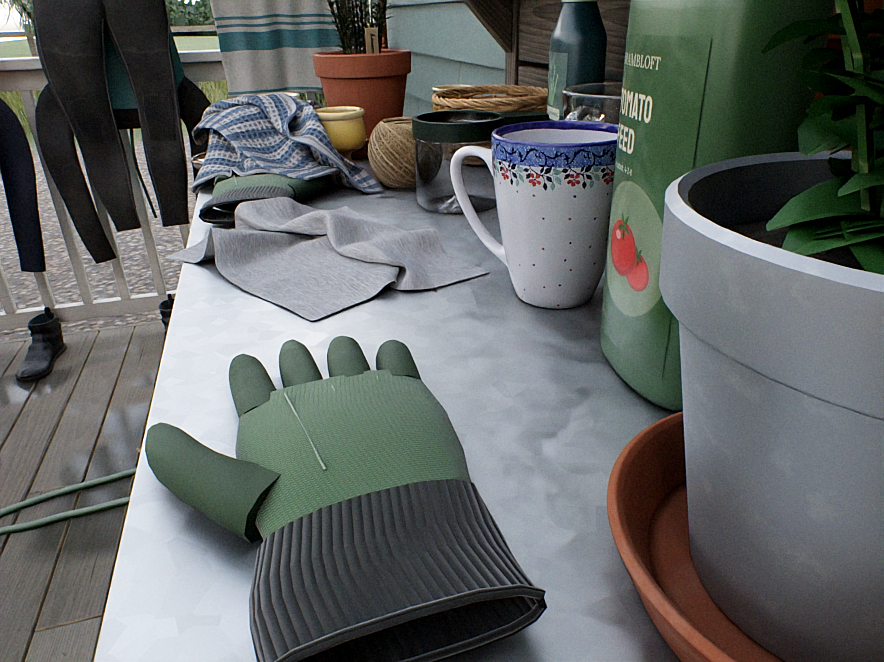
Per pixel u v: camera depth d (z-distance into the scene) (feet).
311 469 0.796
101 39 5.974
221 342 1.297
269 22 6.344
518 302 1.436
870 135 0.472
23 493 5.191
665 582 0.699
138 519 0.842
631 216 1.001
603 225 1.287
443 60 5.093
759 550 0.563
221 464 0.818
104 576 4.391
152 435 0.909
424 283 1.509
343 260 1.678
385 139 2.296
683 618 0.571
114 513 4.952
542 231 1.281
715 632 0.642
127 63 6.139
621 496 0.723
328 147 2.306
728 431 0.542
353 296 1.475
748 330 0.458
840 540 0.493
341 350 1.117
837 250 0.584
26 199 6.559
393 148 2.285
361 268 1.616
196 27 33.052
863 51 0.448
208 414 1.061
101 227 6.885
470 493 0.762
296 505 0.749
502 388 1.110
